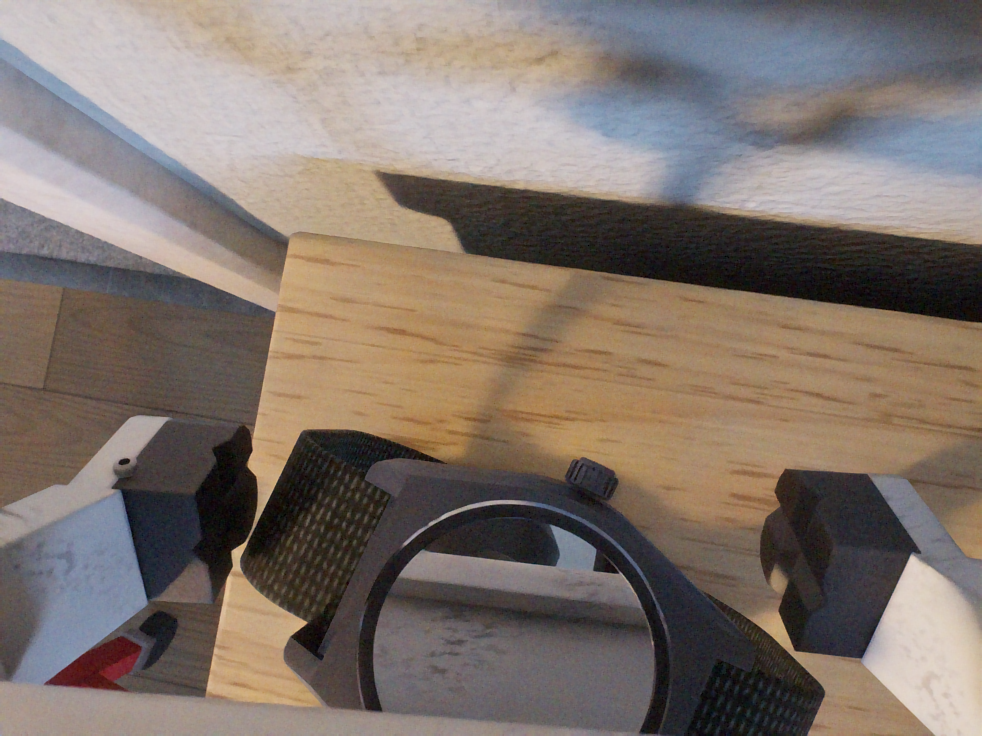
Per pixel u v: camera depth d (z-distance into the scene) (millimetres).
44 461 1001
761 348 139
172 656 959
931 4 75
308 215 207
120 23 107
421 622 79
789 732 84
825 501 86
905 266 165
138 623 967
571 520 78
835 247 159
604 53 94
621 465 139
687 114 107
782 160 118
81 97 141
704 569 136
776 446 137
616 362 141
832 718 132
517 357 143
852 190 126
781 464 136
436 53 101
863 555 80
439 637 79
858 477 91
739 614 122
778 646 108
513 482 81
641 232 171
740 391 138
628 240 180
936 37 80
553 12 87
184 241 201
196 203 197
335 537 89
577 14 86
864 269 172
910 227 140
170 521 82
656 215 157
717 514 137
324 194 182
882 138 105
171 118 145
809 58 88
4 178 152
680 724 78
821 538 83
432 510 81
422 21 93
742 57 90
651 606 77
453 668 79
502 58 100
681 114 108
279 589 89
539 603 78
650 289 142
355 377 146
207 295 997
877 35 81
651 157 126
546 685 78
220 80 122
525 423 142
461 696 78
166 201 183
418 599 80
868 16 78
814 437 136
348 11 94
